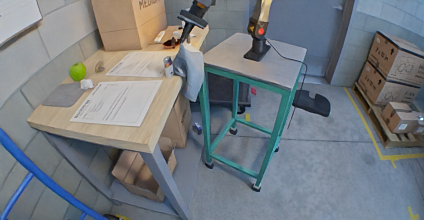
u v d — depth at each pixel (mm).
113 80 641
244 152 1450
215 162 1393
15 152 259
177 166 1196
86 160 890
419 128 1177
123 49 852
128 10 702
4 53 365
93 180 856
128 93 568
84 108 523
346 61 1849
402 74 1269
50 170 625
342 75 1987
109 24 761
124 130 450
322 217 995
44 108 540
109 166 1114
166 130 1184
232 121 1427
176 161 1196
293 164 1335
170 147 1106
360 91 1831
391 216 852
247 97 1576
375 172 1164
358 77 1947
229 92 1709
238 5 1681
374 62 1550
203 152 1466
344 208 1008
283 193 1168
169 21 1888
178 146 1295
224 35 1933
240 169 1117
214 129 1645
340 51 1793
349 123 1608
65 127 461
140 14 763
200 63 674
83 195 838
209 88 1767
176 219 1068
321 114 1704
